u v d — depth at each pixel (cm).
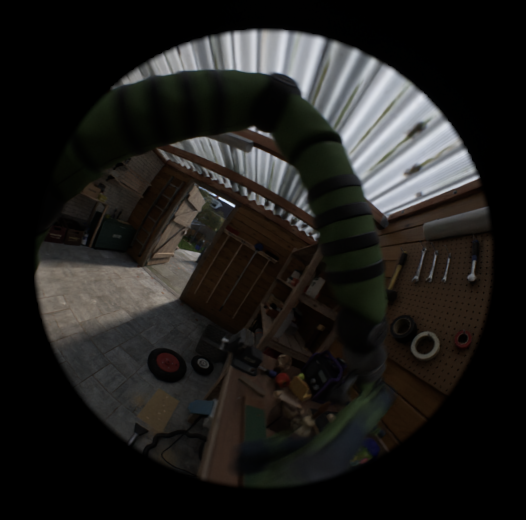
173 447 35.9
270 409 35.5
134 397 52.3
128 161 152.8
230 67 44.8
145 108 7.2
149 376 77.3
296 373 67.3
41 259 49.3
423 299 41.0
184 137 13.5
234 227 246.2
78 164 6.3
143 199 239.5
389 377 36.8
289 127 14.0
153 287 207.6
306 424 28.6
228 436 20.2
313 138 13.7
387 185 72.4
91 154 6.9
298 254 165.9
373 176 78.0
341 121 54.5
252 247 243.8
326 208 14.8
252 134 94.1
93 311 82.0
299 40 20.0
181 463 27.7
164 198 242.0
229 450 16.3
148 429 38.1
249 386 42.4
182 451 36.2
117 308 112.5
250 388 42.1
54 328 35.5
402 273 59.9
